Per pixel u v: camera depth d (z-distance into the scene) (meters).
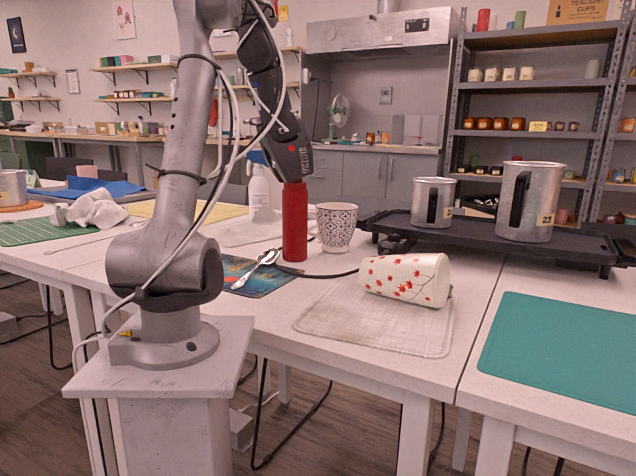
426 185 0.950
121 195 1.507
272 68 0.746
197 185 0.475
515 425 0.466
